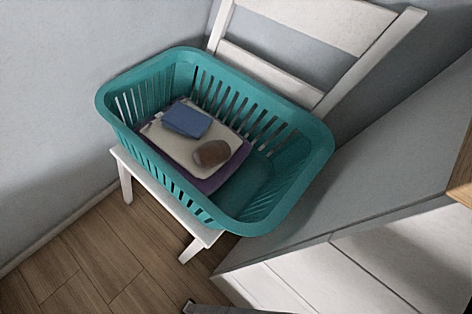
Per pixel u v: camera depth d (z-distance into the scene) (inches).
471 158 7.16
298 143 23.12
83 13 18.35
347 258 11.82
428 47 18.28
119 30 21.89
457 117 10.85
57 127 24.40
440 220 7.83
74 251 38.57
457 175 7.13
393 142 14.90
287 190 17.68
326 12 19.11
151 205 43.40
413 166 10.72
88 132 28.61
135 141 19.74
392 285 10.75
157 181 26.03
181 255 34.95
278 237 19.80
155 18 24.09
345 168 19.00
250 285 23.50
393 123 17.86
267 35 26.51
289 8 20.75
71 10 17.54
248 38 28.37
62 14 17.27
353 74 19.62
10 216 28.43
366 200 11.85
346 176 17.26
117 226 41.07
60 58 19.49
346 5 18.09
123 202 43.58
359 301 12.99
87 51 20.92
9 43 16.03
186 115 26.52
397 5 18.22
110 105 24.08
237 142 25.09
